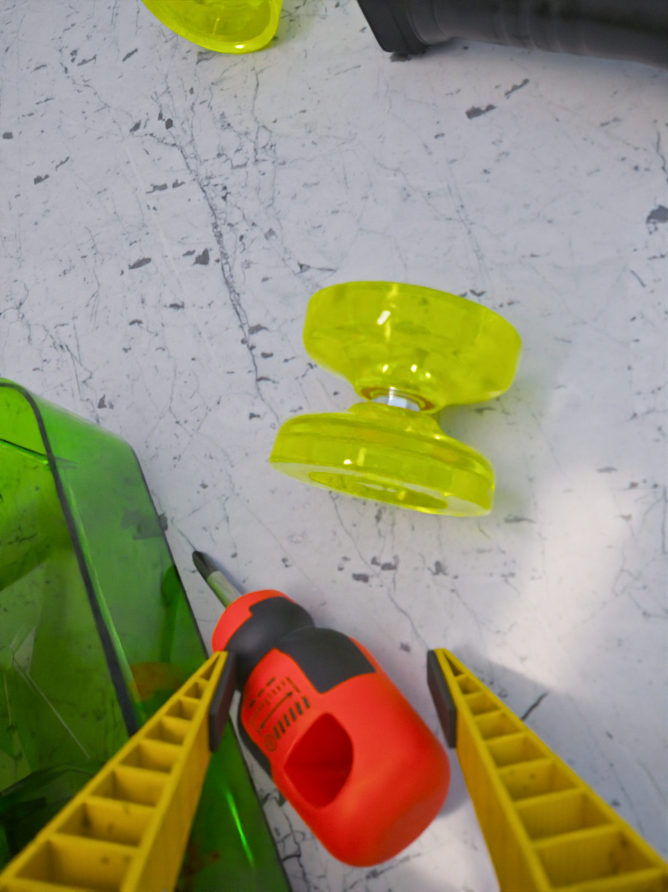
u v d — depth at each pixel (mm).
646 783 163
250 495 228
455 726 148
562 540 184
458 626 190
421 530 201
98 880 102
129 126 301
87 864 102
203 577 217
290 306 241
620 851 104
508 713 142
